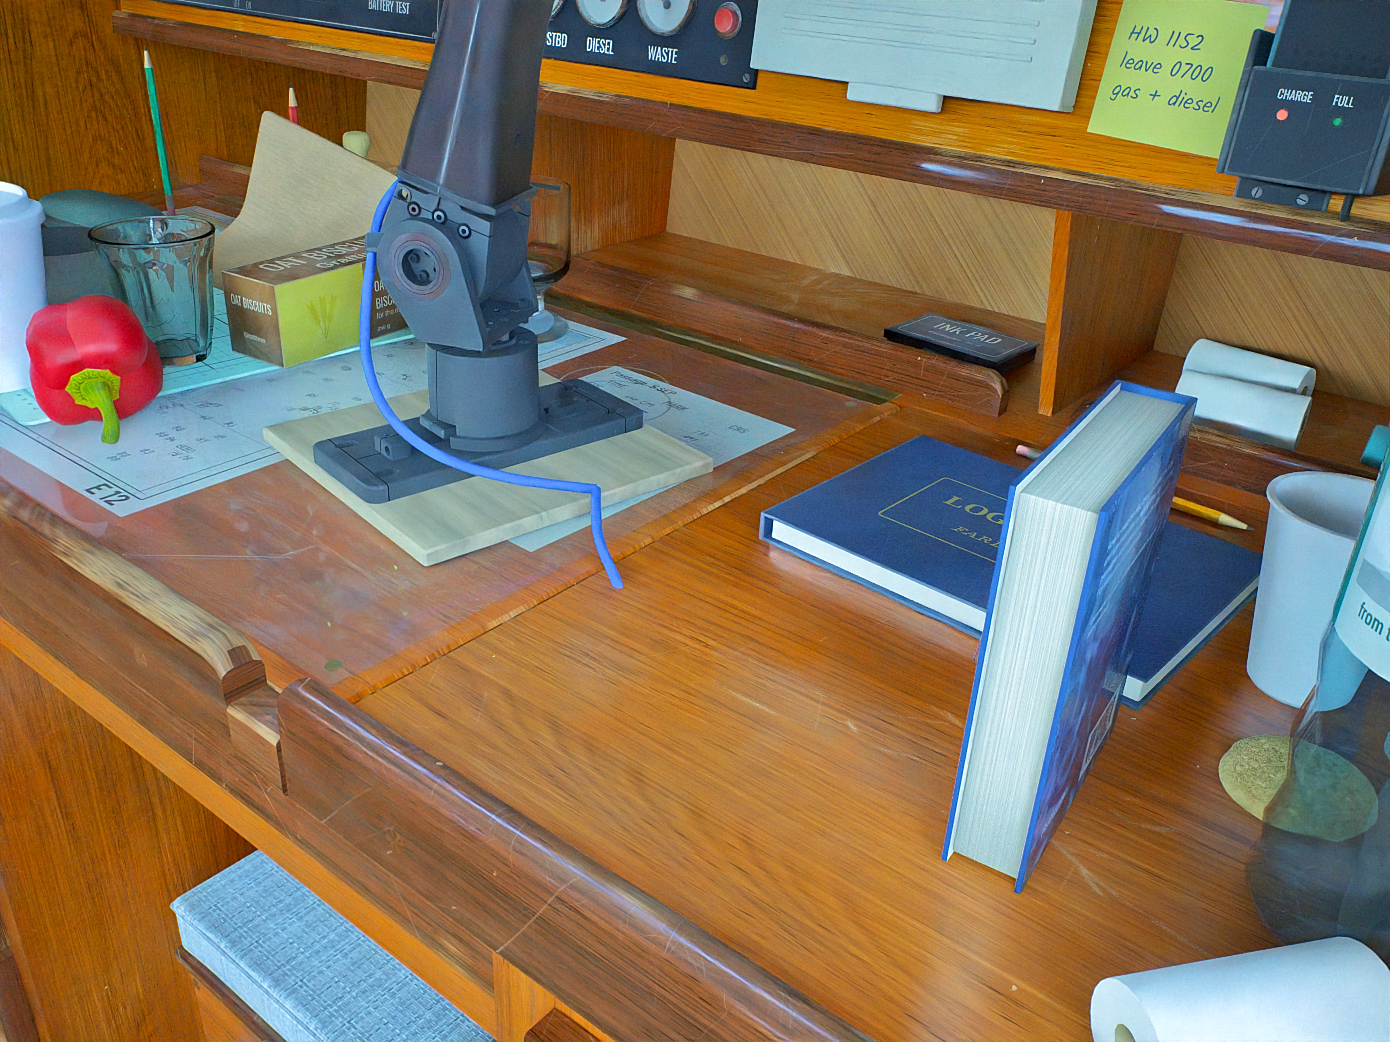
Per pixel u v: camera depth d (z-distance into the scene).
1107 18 0.640
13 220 0.728
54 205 1.079
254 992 0.810
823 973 0.386
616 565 0.616
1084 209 0.661
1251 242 0.613
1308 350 0.896
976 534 0.627
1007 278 1.028
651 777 0.468
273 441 0.714
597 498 0.632
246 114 1.370
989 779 0.413
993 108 0.690
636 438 0.732
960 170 0.700
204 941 0.842
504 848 0.399
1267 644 0.526
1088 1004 0.379
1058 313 0.778
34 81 1.184
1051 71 0.636
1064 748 0.410
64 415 0.715
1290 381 0.825
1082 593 0.364
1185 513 0.699
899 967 0.389
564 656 0.540
